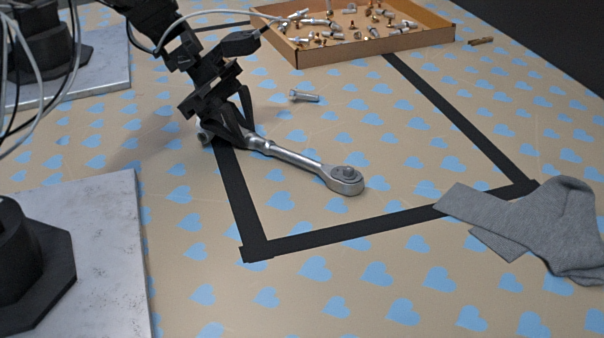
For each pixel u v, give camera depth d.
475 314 0.570
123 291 0.596
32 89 1.056
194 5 1.486
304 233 0.693
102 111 0.990
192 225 0.714
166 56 0.808
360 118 0.924
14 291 0.562
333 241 0.678
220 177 0.800
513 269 0.620
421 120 0.912
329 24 1.261
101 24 1.413
